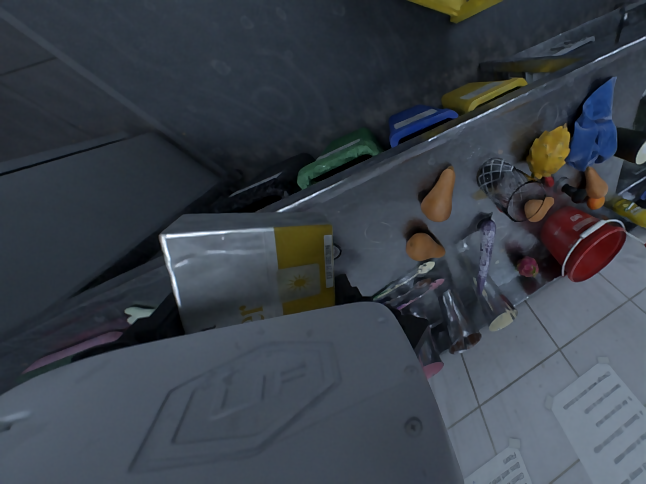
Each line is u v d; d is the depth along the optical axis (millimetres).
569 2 1120
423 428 62
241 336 77
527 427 534
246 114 837
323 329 88
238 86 787
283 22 748
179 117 768
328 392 64
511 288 796
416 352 121
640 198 859
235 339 75
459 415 588
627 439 474
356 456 51
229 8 685
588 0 1156
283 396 61
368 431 56
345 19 808
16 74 597
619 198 842
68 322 300
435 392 643
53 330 298
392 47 914
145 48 661
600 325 645
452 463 57
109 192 575
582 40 941
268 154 937
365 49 880
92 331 320
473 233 576
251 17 713
